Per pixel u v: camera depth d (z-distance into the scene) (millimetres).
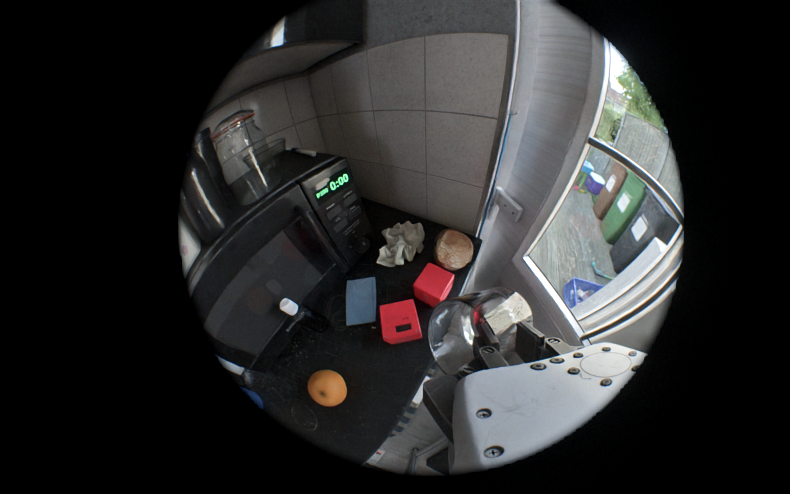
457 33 181
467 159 340
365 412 171
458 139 320
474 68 216
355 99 352
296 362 214
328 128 464
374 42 238
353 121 404
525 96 272
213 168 124
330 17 130
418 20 183
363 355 252
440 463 259
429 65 240
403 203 534
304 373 202
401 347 269
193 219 76
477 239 471
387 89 305
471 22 161
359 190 608
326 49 207
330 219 283
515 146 354
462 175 371
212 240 112
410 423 576
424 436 507
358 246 364
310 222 212
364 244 373
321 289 305
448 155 354
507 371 55
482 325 124
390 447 421
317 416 139
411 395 205
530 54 206
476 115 273
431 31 195
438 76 250
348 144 473
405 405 190
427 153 375
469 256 379
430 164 391
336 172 265
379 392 204
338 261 288
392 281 374
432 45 210
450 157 355
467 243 382
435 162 381
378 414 172
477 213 422
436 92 273
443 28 184
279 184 210
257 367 145
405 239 451
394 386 215
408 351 264
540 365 53
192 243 79
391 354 258
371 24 205
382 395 200
